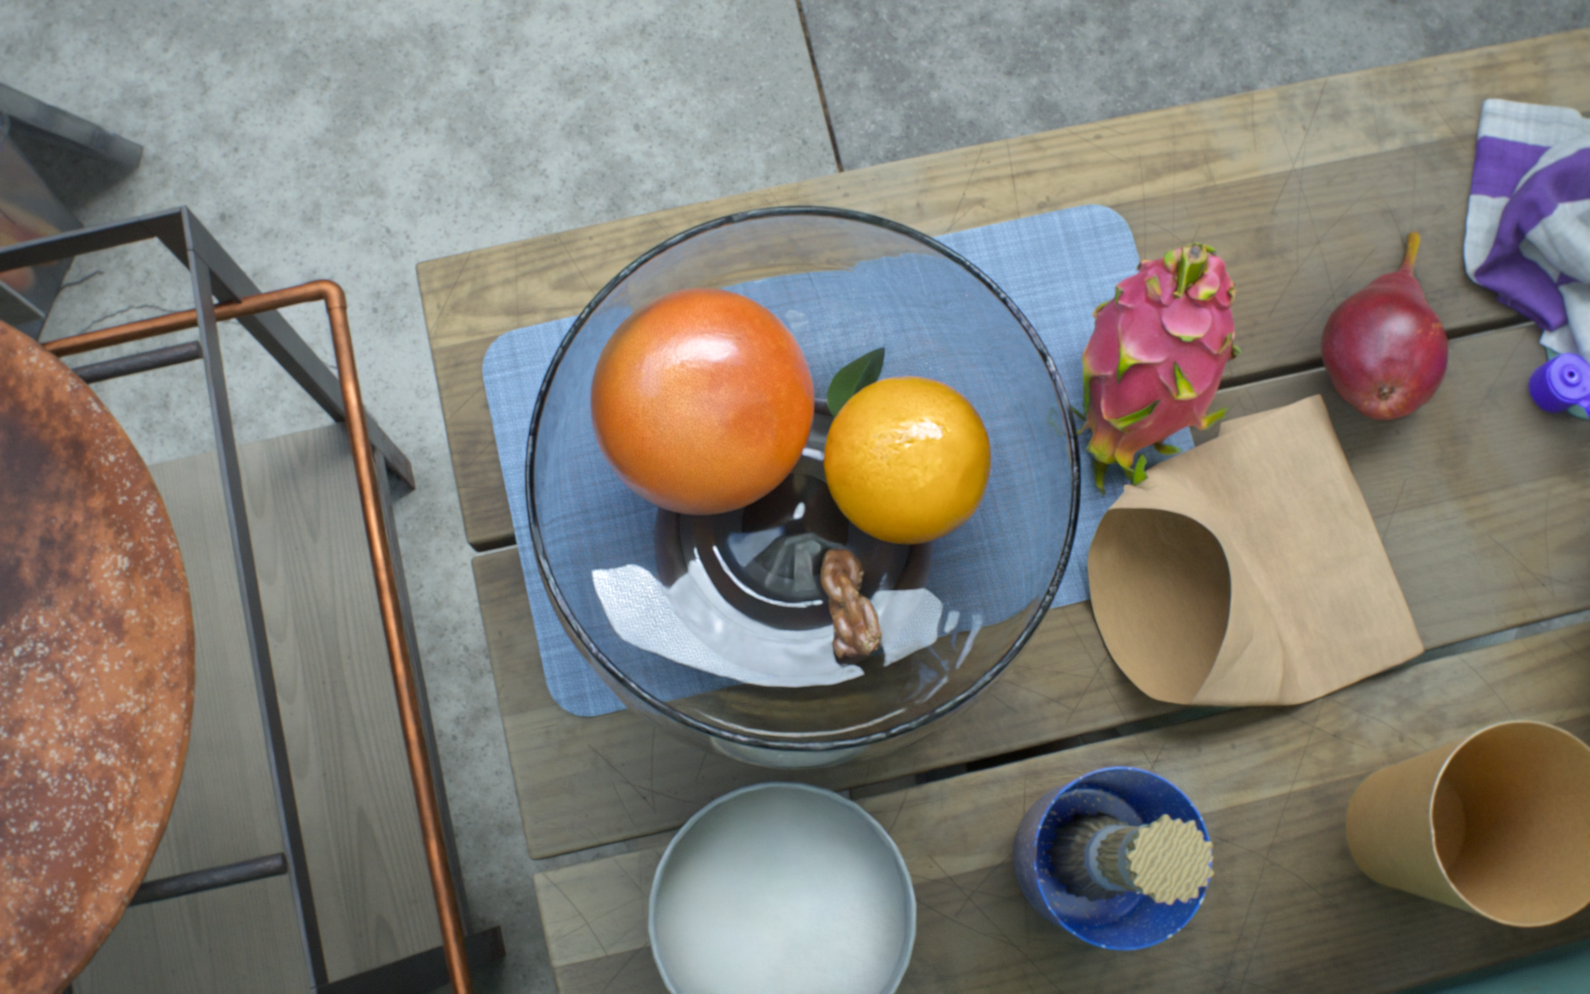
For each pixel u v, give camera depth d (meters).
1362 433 0.898
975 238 0.914
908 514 0.764
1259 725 0.865
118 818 0.871
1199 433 0.896
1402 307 0.846
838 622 0.806
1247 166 0.928
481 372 0.896
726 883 0.787
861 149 1.756
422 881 1.401
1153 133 0.930
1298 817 0.856
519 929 1.591
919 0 1.792
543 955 1.586
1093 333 0.856
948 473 0.760
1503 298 0.911
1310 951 0.842
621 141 1.753
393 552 1.472
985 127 1.763
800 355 0.782
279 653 1.437
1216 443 0.885
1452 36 1.797
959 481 0.765
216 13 1.775
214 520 1.459
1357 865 0.852
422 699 1.447
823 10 1.787
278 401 1.690
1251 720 0.866
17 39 1.766
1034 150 0.927
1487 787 0.821
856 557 0.816
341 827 1.408
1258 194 0.924
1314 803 0.858
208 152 1.743
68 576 0.907
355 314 1.710
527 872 1.602
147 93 1.756
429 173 1.742
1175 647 0.872
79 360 1.695
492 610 0.870
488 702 1.634
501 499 0.882
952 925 0.842
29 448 0.917
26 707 0.894
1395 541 0.886
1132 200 0.922
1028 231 0.915
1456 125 0.935
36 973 0.848
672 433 0.748
